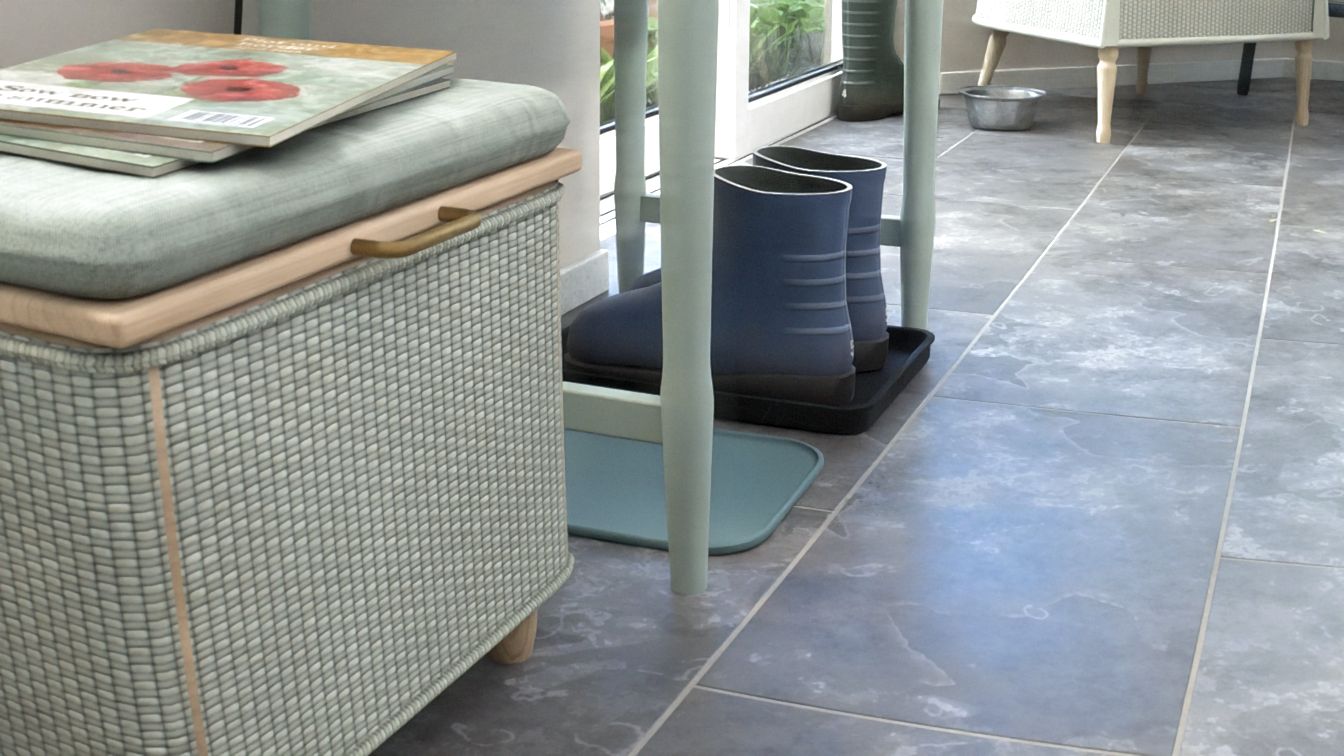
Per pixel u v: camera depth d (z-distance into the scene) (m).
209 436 0.621
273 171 0.675
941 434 1.419
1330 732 0.890
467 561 0.838
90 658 0.598
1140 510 1.246
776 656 0.990
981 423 1.450
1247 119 3.321
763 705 0.925
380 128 0.782
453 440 0.822
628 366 1.491
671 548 1.076
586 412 1.082
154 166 0.631
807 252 1.438
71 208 0.579
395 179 0.751
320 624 0.700
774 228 1.432
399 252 0.717
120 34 1.054
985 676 0.970
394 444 0.764
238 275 0.638
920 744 0.885
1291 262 2.081
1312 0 3.206
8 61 0.945
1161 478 1.316
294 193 0.675
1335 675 0.962
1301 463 1.348
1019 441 1.404
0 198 0.588
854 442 1.393
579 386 1.094
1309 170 2.750
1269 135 3.120
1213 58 3.937
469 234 0.823
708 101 1.031
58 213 0.576
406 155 0.766
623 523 1.185
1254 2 3.114
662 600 1.065
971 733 0.899
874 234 1.567
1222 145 2.991
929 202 1.648
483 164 0.841
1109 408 1.496
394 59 0.899
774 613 1.053
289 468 0.677
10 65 0.947
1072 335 1.737
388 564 0.759
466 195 0.823
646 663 0.972
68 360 0.573
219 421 0.628
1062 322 1.788
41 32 0.975
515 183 0.874
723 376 1.464
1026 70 3.661
